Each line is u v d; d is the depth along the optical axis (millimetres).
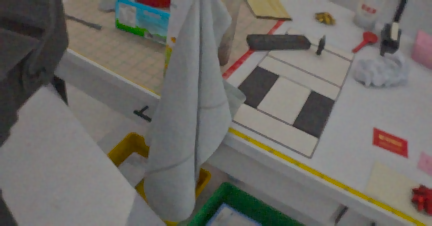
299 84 812
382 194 601
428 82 929
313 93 790
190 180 666
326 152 667
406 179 635
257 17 1037
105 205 630
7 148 683
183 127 594
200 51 548
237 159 752
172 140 621
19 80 210
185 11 644
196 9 501
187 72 543
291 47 919
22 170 651
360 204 591
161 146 651
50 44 221
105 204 632
